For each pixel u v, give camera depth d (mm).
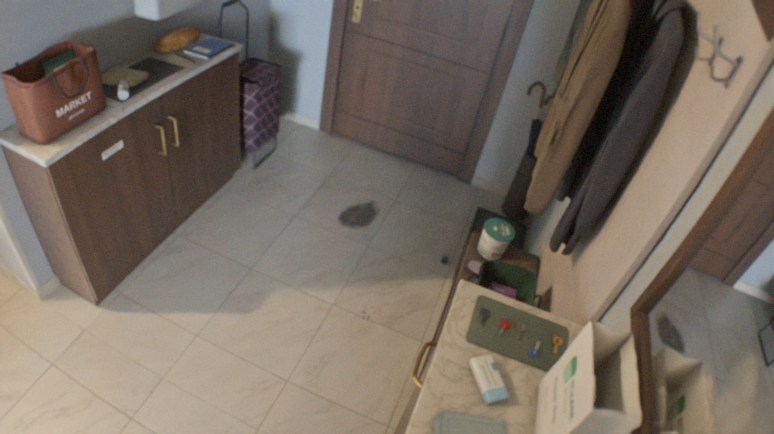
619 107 1183
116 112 1592
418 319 2196
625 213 1106
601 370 847
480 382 903
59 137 1421
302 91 3166
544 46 2413
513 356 979
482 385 896
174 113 1927
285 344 1970
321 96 3135
